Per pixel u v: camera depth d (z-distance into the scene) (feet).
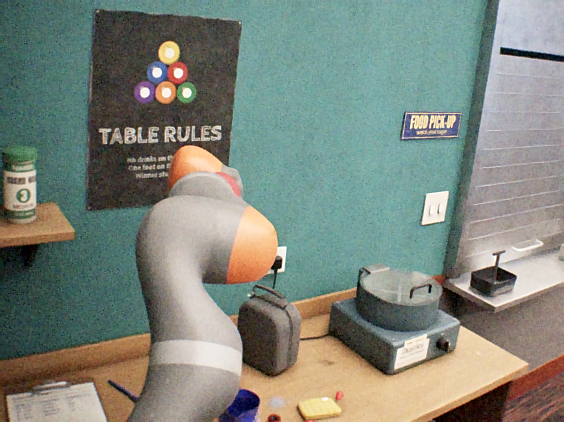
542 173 8.792
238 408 4.527
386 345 5.611
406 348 5.674
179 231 2.890
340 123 6.276
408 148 7.019
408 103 6.842
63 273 4.710
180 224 2.909
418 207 7.386
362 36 6.181
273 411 4.852
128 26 4.594
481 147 7.597
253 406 4.489
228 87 5.324
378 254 7.131
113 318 5.102
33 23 4.119
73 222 4.678
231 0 5.140
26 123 4.257
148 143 4.951
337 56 6.039
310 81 5.902
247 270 3.033
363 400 5.190
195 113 5.174
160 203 2.986
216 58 5.176
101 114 4.624
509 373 5.922
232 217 3.031
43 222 4.081
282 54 5.619
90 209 4.740
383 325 5.833
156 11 4.726
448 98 7.258
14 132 4.212
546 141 8.653
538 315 10.173
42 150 4.384
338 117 6.239
